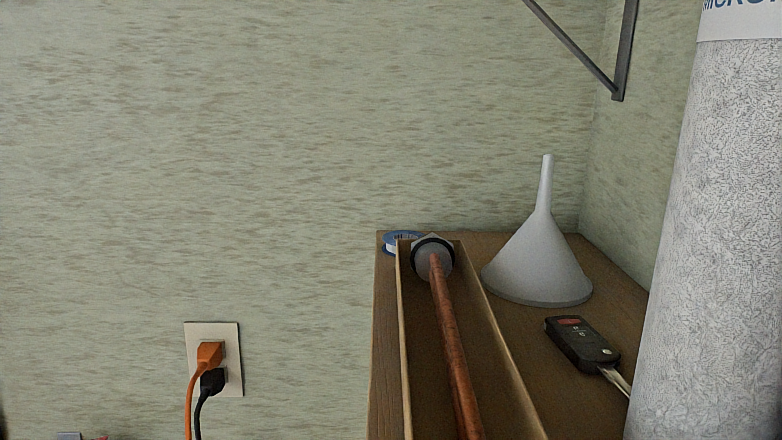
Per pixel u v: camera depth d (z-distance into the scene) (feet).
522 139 1.912
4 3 1.755
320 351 2.181
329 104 1.867
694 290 0.678
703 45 0.648
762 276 0.623
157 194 1.965
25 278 2.067
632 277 1.575
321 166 1.937
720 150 0.626
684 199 0.682
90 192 1.960
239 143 1.908
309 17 1.776
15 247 2.026
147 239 2.020
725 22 0.604
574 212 2.001
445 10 1.773
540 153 1.928
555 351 1.153
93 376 2.209
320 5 1.765
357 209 1.990
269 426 2.296
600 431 0.902
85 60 1.814
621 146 1.659
